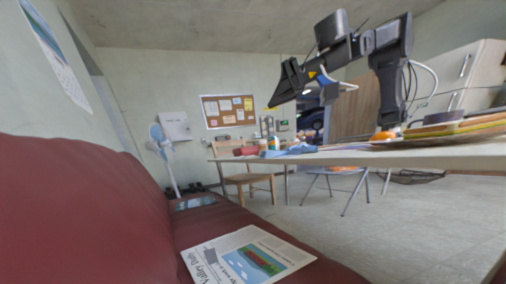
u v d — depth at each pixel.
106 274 0.184
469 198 1.421
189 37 2.104
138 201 0.477
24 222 0.139
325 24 0.359
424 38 2.276
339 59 0.395
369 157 0.309
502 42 1.621
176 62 2.367
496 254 0.804
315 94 12.165
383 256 0.884
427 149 0.307
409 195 1.649
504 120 0.324
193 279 0.436
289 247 0.480
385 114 0.673
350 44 0.399
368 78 2.799
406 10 2.120
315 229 1.241
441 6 2.079
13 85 0.419
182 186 3.062
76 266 0.157
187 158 2.905
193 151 2.894
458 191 1.594
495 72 1.757
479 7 1.871
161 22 1.821
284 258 0.440
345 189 2.097
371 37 0.402
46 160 0.230
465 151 0.236
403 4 2.012
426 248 0.902
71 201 0.216
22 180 0.166
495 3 1.788
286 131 3.319
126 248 0.263
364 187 2.079
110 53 2.123
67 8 1.364
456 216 1.173
